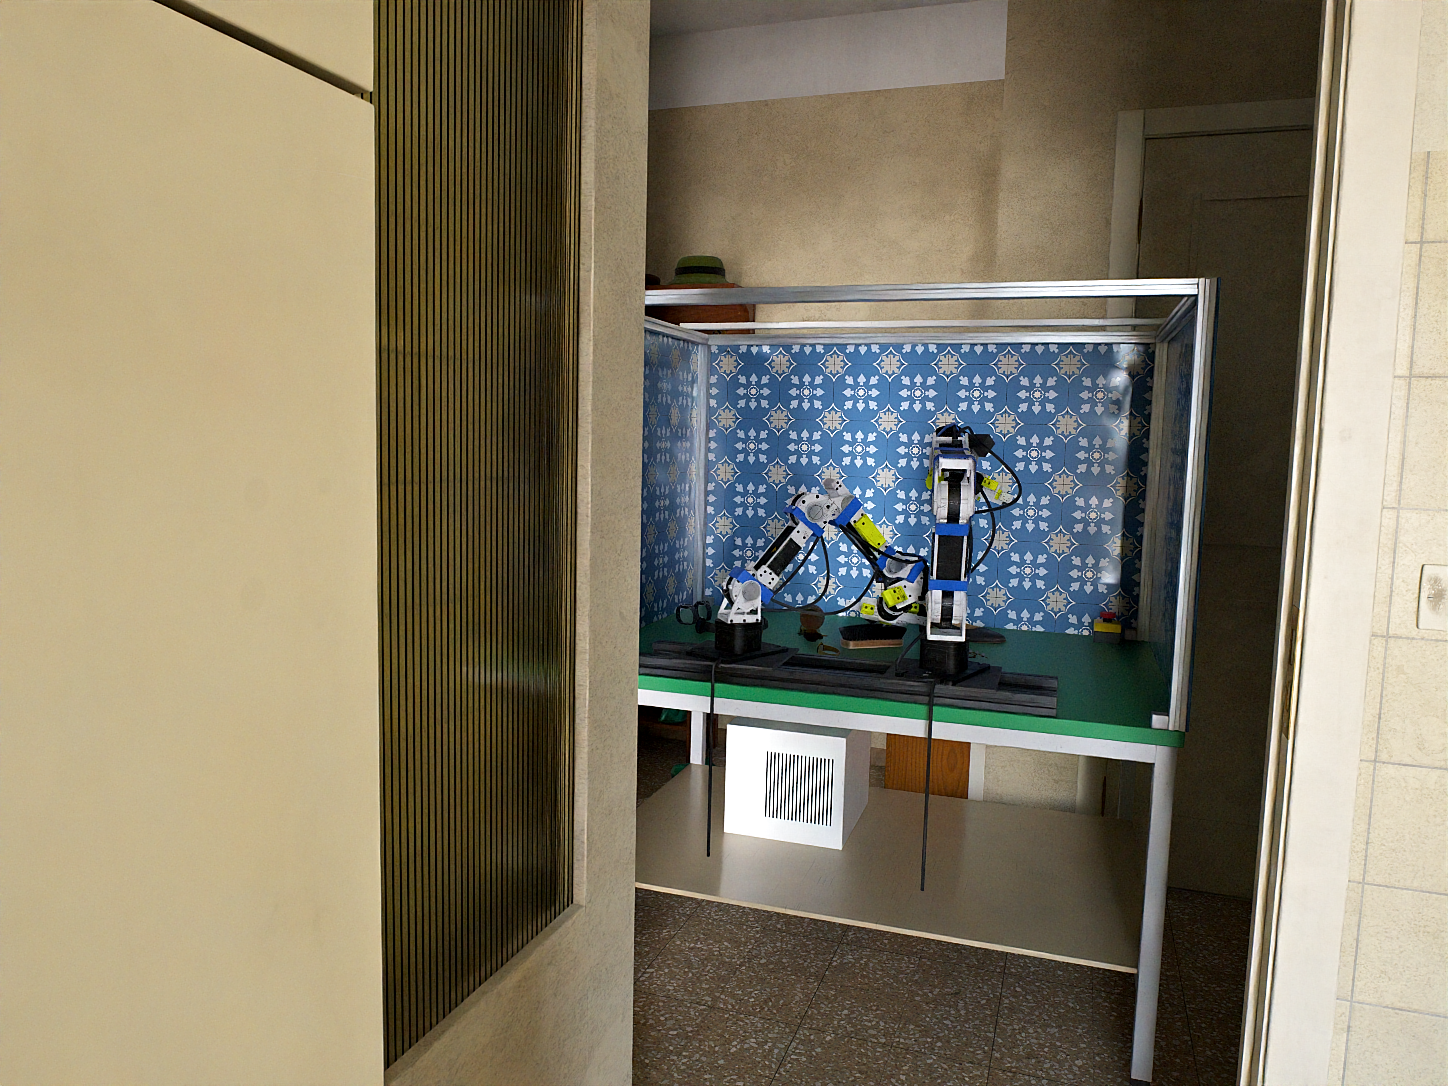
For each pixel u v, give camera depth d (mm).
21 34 284
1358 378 1174
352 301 421
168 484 341
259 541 380
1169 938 2659
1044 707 2028
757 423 3158
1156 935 1992
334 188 407
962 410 2957
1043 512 2909
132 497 328
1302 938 1245
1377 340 1165
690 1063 2085
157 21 325
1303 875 1239
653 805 2894
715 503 3225
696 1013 2268
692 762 3276
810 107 3904
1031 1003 2337
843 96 3859
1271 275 2734
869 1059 2112
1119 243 2842
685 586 3175
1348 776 1213
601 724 1406
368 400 434
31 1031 304
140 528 331
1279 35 2678
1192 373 1884
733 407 3179
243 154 362
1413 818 1204
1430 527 1173
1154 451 2780
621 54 1346
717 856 2553
